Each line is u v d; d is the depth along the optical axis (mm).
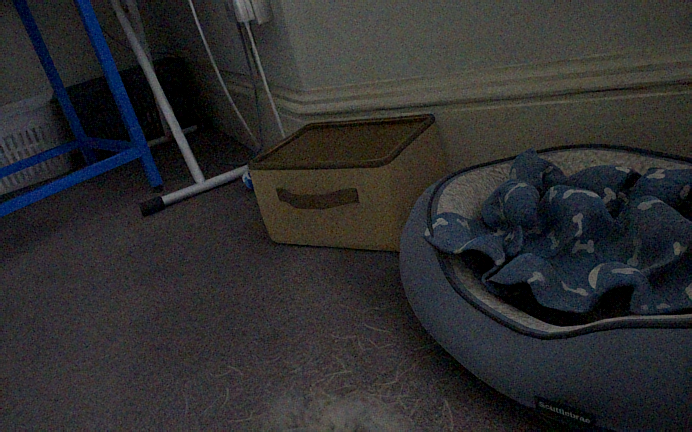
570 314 612
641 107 803
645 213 563
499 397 573
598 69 818
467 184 770
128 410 701
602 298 544
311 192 912
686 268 549
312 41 1059
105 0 2159
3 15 2038
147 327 873
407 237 703
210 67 1789
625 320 460
